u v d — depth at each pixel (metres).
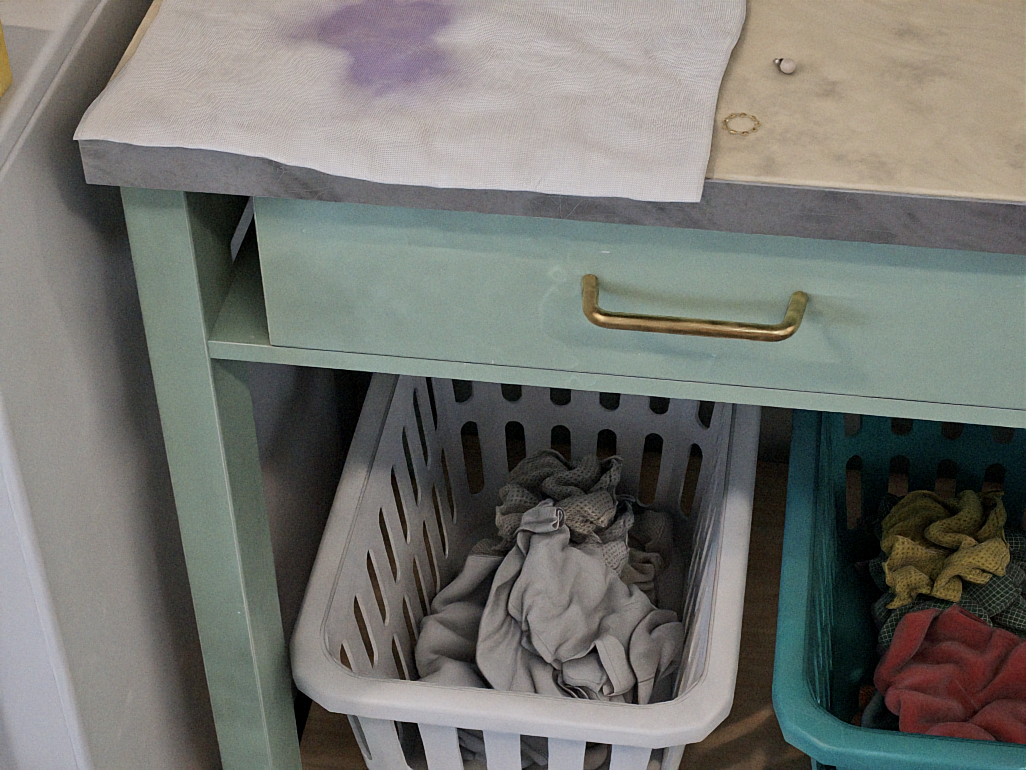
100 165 1.124
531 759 1.686
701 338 1.182
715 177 1.072
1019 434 1.839
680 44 1.163
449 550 1.911
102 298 1.277
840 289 1.144
